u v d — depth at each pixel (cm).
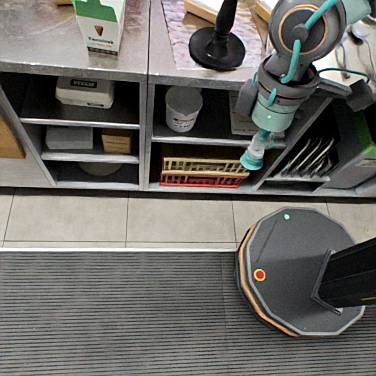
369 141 123.6
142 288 143.0
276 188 159.2
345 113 140.4
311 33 27.9
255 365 136.4
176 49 85.0
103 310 136.7
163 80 82.2
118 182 147.8
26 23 81.0
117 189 147.9
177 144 144.4
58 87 96.1
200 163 141.9
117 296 140.0
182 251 153.1
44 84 104.7
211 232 159.4
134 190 162.9
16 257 140.6
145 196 162.4
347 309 126.9
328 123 123.6
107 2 76.7
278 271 129.4
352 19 26.9
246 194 171.7
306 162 131.7
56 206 153.2
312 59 30.5
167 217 159.3
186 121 106.5
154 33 86.4
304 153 132.3
